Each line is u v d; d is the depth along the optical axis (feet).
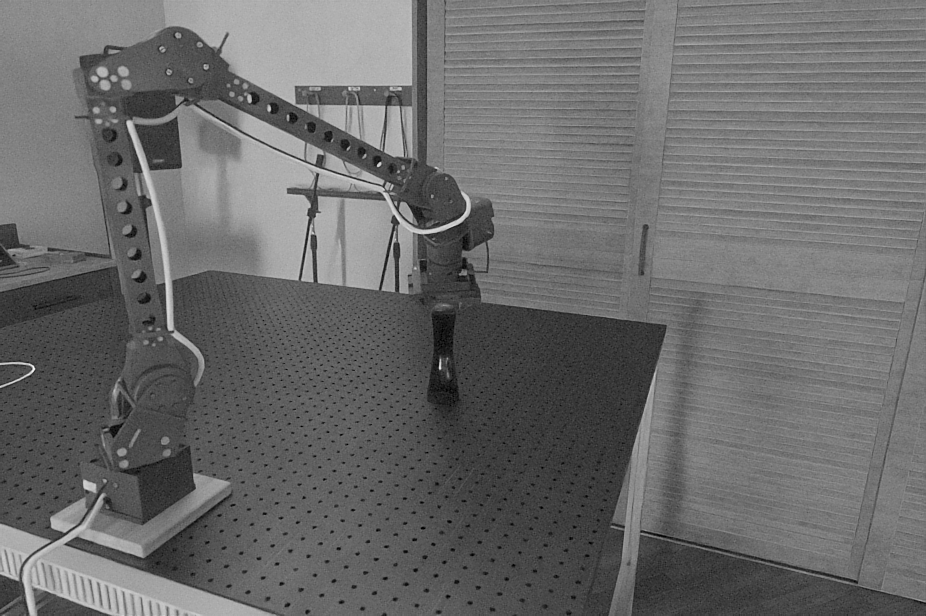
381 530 2.679
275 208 11.256
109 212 2.405
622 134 6.748
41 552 2.422
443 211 3.246
